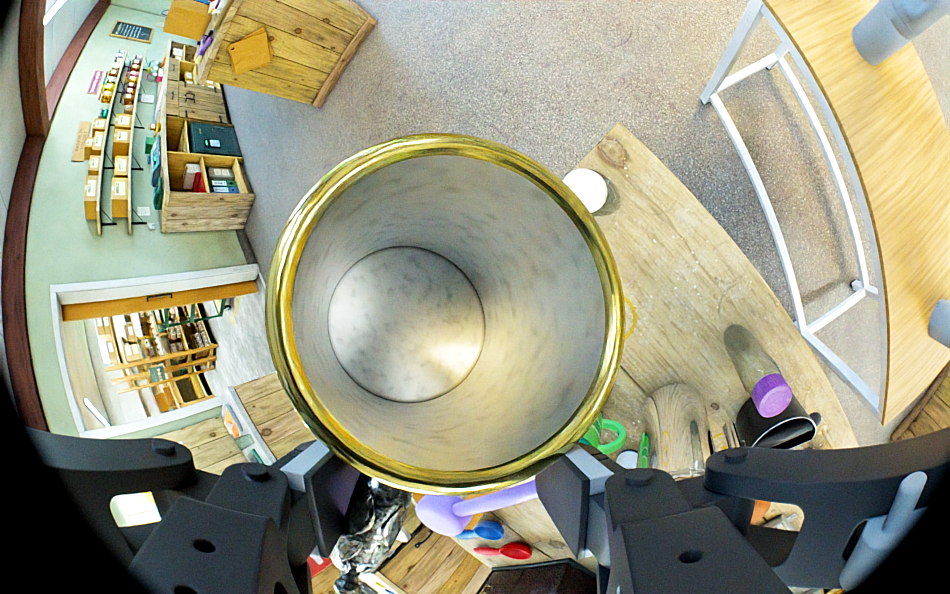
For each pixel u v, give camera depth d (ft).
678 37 3.756
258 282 8.029
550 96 4.523
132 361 6.249
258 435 3.443
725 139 3.563
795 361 1.001
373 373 0.487
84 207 3.261
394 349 0.518
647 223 1.341
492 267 0.490
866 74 1.014
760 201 3.085
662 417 1.021
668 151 3.886
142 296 4.597
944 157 0.640
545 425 0.227
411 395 0.495
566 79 4.425
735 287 1.169
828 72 1.164
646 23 3.929
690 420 0.931
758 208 3.381
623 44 4.081
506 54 4.792
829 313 2.554
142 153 6.209
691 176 3.766
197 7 3.807
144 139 6.490
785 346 1.036
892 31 0.626
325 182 0.205
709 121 3.646
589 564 1.325
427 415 0.381
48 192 2.259
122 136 5.085
